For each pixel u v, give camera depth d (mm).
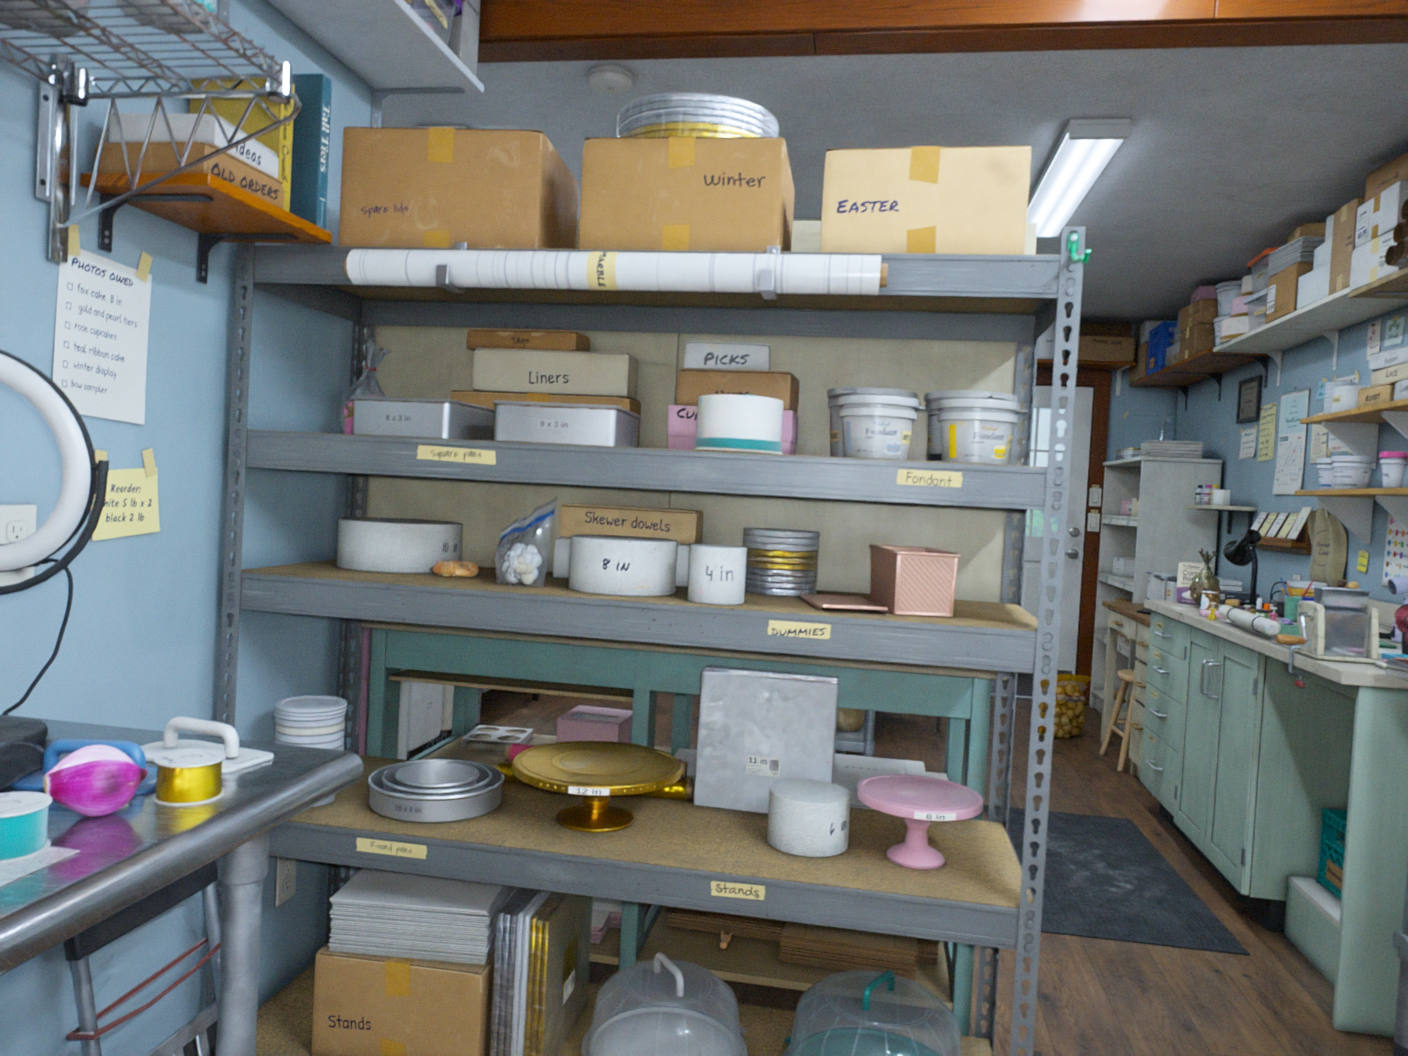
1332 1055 2326
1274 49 2565
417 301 2273
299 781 1100
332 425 2259
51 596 1509
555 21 2316
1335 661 2582
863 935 2312
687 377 2013
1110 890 3258
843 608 1804
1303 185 3583
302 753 1199
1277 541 4400
